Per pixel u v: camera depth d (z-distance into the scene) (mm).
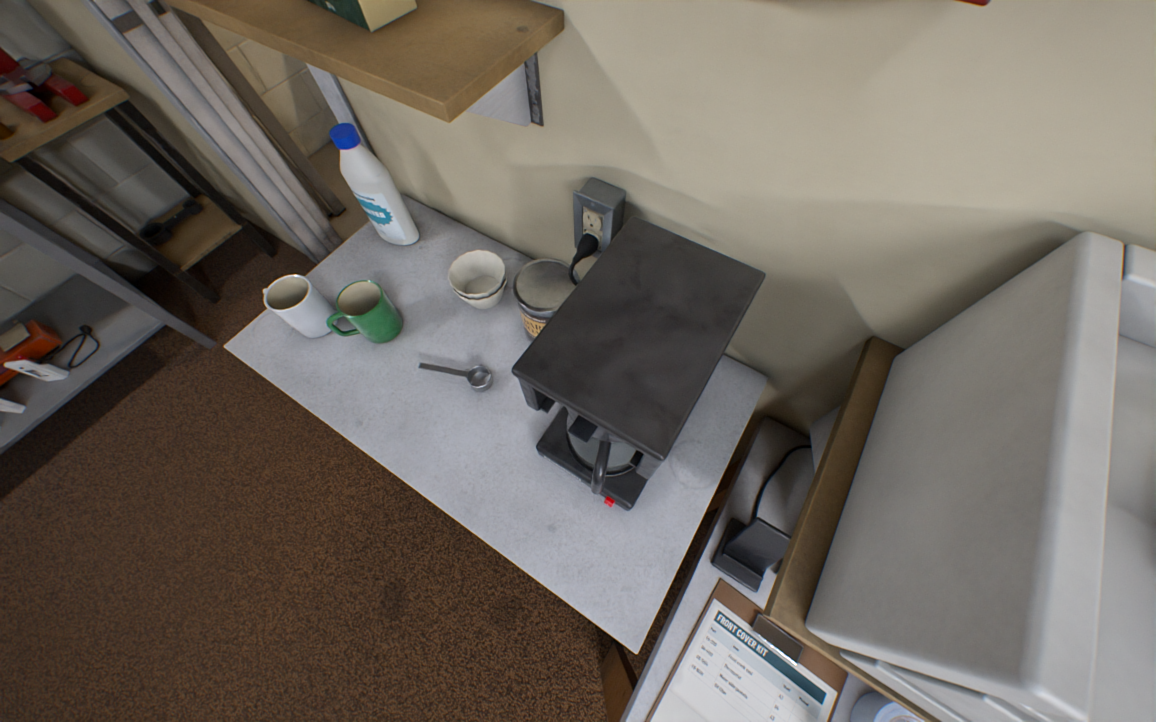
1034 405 274
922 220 398
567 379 377
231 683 1253
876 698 599
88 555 1425
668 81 427
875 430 458
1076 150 304
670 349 390
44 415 1457
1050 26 268
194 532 1452
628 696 785
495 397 710
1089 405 253
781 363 679
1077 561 215
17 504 1508
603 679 1106
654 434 352
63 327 1619
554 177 633
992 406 310
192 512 1483
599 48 440
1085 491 230
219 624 1324
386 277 834
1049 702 191
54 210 1646
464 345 758
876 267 460
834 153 394
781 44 352
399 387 722
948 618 249
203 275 1983
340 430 688
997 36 283
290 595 1358
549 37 430
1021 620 210
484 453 666
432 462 660
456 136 686
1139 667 232
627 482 601
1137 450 287
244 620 1328
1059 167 316
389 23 423
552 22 423
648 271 432
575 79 484
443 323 781
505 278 762
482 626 1308
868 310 509
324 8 436
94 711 1228
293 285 736
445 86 370
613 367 382
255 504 1492
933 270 428
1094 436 244
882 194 399
